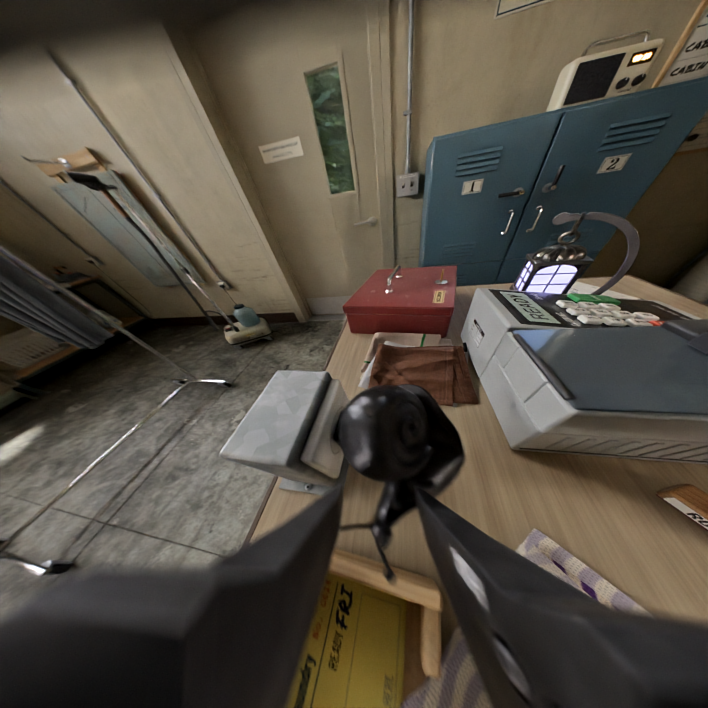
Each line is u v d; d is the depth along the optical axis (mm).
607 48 813
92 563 844
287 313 2255
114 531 926
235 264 1858
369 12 820
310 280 2031
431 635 119
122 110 1159
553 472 195
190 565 796
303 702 118
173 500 996
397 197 1293
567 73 757
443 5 793
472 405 264
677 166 1027
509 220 963
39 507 1060
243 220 1541
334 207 1501
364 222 1502
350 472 220
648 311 250
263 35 977
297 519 68
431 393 277
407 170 1167
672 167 1032
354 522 186
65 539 927
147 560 827
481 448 221
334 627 138
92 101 1148
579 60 727
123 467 1177
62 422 1554
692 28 751
